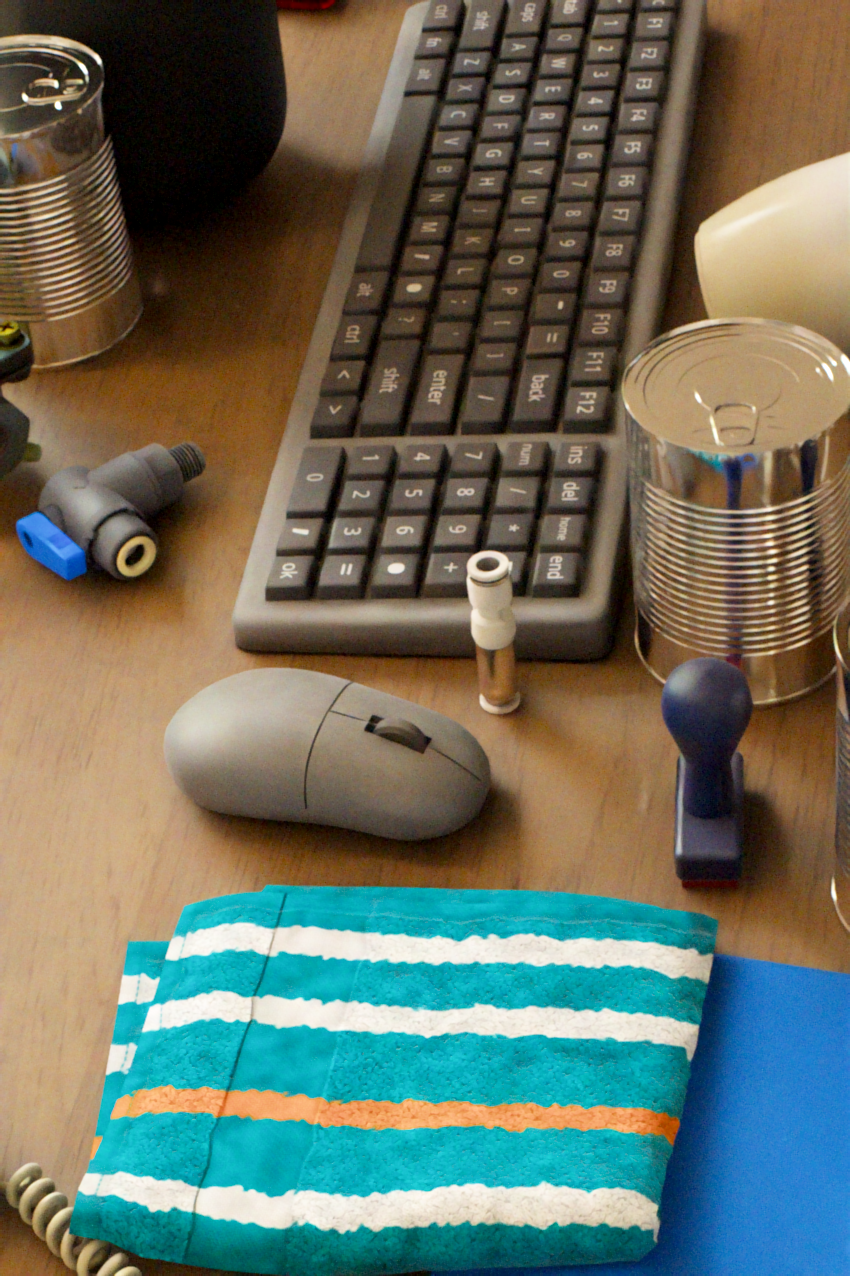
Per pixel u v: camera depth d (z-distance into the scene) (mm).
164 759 1120
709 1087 994
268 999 1019
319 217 1334
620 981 1004
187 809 1103
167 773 1116
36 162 1207
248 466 1225
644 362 1065
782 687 1104
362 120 1381
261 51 1283
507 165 1308
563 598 1127
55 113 1207
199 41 1252
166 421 1249
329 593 1143
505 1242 942
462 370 1218
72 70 1227
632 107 1324
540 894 1039
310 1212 959
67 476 1189
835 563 1080
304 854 1083
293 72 1414
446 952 1024
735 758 1071
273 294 1299
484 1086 981
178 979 1035
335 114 1387
